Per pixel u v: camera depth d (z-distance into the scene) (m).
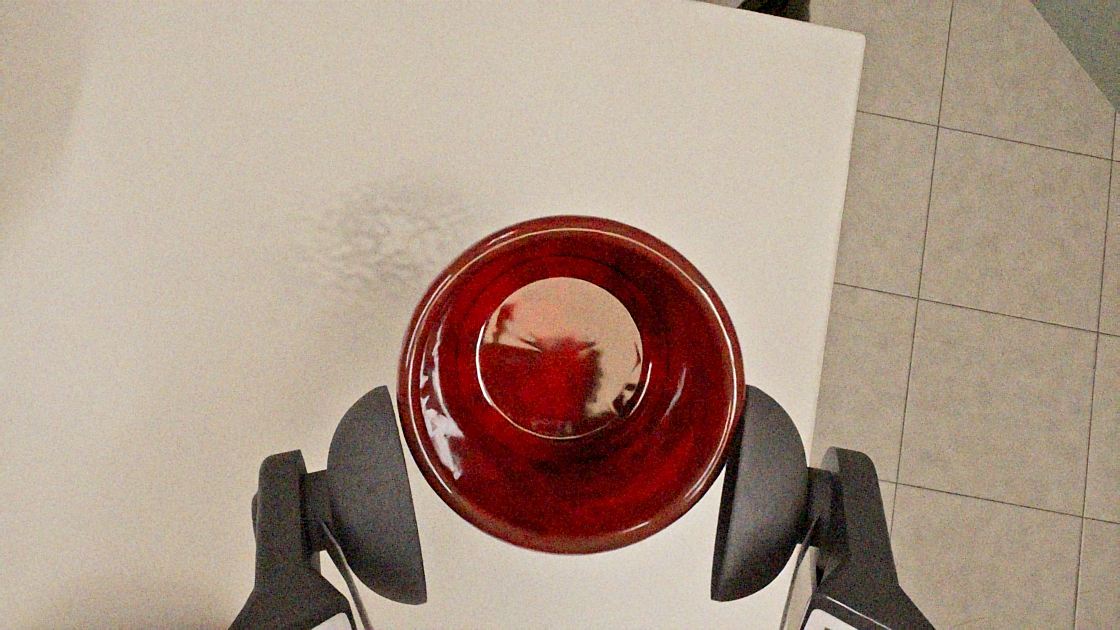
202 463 0.256
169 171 0.270
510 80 0.280
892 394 1.024
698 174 0.279
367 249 0.269
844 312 1.036
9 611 0.247
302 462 0.115
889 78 1.086
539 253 0.137
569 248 0.128
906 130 1.077
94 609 0.249
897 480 1.008
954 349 1.036
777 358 0.271
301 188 0.271
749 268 0.275
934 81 1.089
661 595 0.258
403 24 0.281
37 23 0.275
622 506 0.117
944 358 1.034
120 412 0.257
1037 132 1.086
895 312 1.039
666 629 0.256
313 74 0.277
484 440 0.146
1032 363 1.039
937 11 1.105
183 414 0.258
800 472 0.105
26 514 0.252
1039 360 1.040
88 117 0.271
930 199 1.064
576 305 0.157
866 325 1.035
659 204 0.277
